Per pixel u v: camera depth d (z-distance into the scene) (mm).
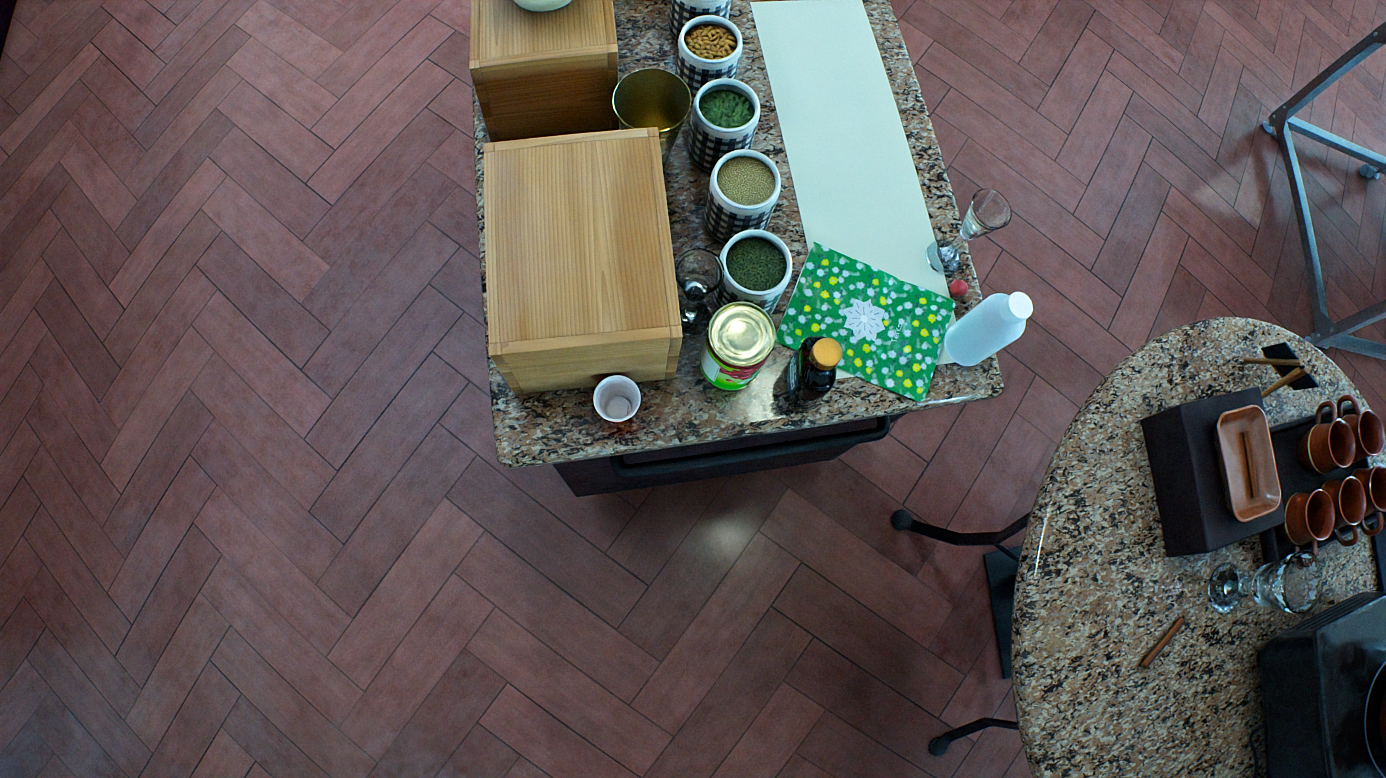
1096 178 2164
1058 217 2112
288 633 1652
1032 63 2255
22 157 1892
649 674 1715
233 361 1805
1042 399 1965
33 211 1848
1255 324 1073
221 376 1792
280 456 1759
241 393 1787
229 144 1958
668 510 1815
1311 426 1029
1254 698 916
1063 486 975
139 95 1982
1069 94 2239
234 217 1903
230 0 2096
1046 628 925
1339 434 963
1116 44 2330
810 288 988
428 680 1663
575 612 1737
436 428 1815
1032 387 1971
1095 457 989
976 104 2186
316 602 1680
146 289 1827
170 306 1823
